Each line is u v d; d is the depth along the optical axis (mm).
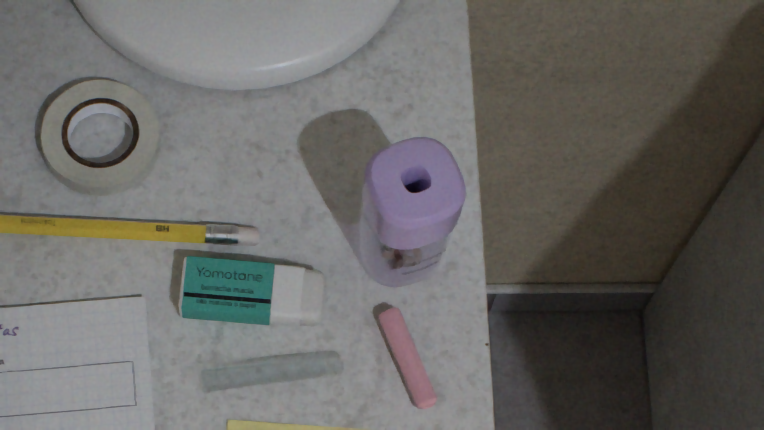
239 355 628
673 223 1284
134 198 645
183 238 635
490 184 1207
